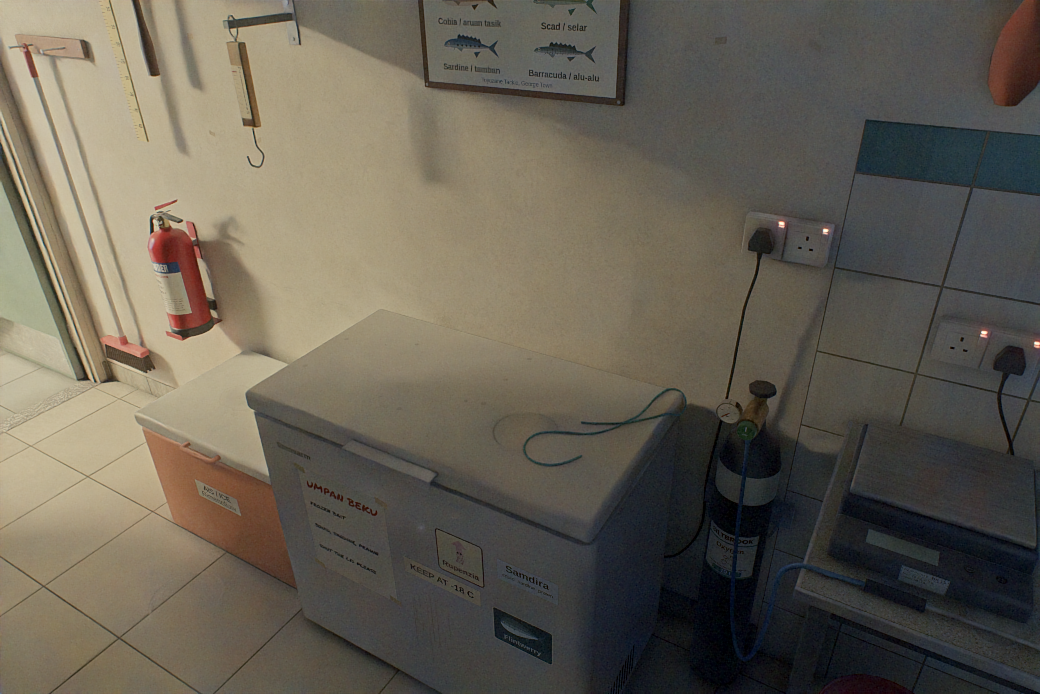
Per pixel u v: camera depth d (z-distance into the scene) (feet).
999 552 3.870
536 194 5.863
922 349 4.849
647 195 5.372
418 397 5.684
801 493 5.825
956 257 4.496
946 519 3.976
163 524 8.472
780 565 6.253
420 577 5.699
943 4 3.978
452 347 6.362
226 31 6.824
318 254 7.555
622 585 5.433
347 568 6.237
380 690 6.557
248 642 7.031
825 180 4.691
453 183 6.244
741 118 4.788
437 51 5.690
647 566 6.007
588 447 5.094
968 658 3.611
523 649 5.403
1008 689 5.647
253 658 6.873
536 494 4.678
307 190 7.214
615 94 5.104
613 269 5.803
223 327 9.091
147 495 8.920
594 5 4.905
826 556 4.172
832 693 5.631
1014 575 3.816
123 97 8.071
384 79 6.133
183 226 8.572
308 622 7.223
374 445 5.218
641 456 5.044
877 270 4.770
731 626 5.520
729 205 5.088
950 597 3.845
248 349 9.020
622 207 5.520
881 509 4.122
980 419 4.853
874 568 4.004
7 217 10.017
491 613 5.417
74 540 8.271
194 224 8.442
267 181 7.460
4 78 9.093
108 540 8.262
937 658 3.839
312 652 6.919
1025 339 4.402
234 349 9.185
